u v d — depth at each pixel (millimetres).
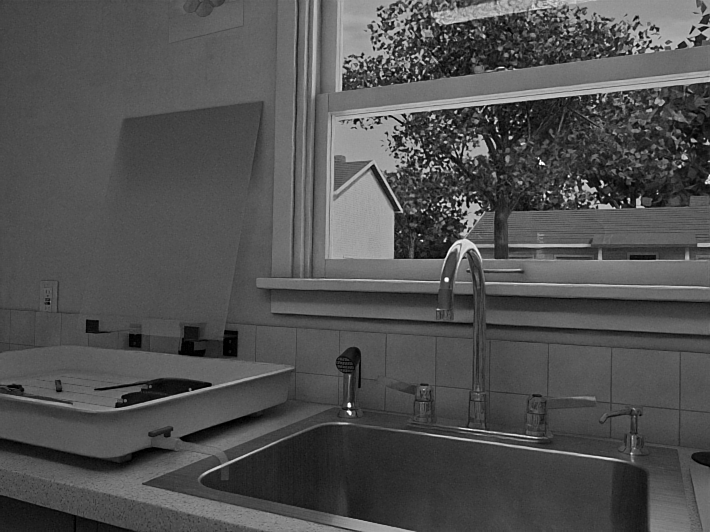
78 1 1701
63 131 1714
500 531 1015
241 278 1439
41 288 1731
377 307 1273
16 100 1806
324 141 1389
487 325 1185
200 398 977
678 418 1032
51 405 848
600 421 938
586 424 1095
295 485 1054
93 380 1404
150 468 863
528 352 1141
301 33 1383
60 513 833
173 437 929
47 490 809
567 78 1163
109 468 859
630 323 1065
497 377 1165
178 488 780
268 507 722
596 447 1008
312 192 1391
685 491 808
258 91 1431
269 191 1410
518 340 1159
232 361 1308
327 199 1388
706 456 950
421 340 1233
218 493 765
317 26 1428
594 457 960
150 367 1404
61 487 798
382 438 1115
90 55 1675
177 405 930
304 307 1349
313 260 1394
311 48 1387
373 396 1275
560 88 1179
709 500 747
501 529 1015
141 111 1588
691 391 1024
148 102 1579
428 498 1071
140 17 1598
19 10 1810
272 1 1420
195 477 823
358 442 1135
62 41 1726
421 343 1233
